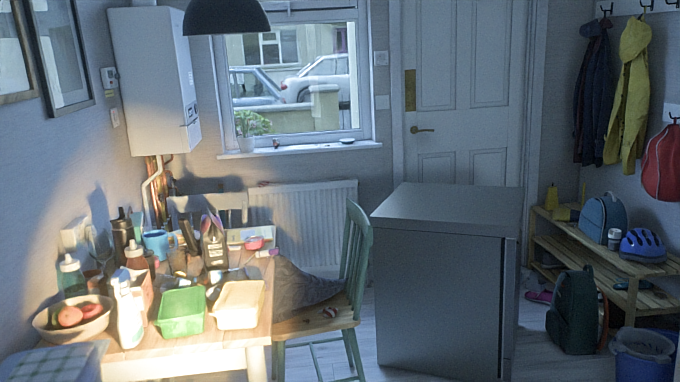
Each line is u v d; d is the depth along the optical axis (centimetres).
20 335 155.4
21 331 156.0
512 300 229.4
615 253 271.2
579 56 328.3
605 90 296.8
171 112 266.8
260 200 321.2
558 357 263.7
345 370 262.2
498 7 323.0
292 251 332.6
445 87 333.0
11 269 153.3
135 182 275.1
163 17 254.3
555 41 324.1
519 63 333.3
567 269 344.5
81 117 212.3
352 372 260.3
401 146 330.3
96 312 160.5
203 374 265.9
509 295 229.2
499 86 336.6
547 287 334.7
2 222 150.6
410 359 255.6
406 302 247.5
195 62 305.1
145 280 167.8
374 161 332.8
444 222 229.3
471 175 351.9
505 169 353.3
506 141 346.6
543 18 317.9
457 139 342.7
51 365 123.3
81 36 214.5
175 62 260.6
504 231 220.9
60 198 187.7
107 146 238.6
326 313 225.2
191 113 282.6
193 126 286.8
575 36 324.6
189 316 156.6
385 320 254.4
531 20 323.0
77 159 204.9
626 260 262.6
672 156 248.2
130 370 159.0
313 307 232.7
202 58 304.9
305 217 327.2
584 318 258.6
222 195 263.3
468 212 238.6
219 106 321.4
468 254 229.7
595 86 307.5
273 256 212.2
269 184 324.0
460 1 319.1
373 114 327.0
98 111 231.4
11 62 161.4
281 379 218.5
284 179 329.8
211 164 322.3
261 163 325.4
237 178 326.4
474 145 345.1
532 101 332.1
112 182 241.1
